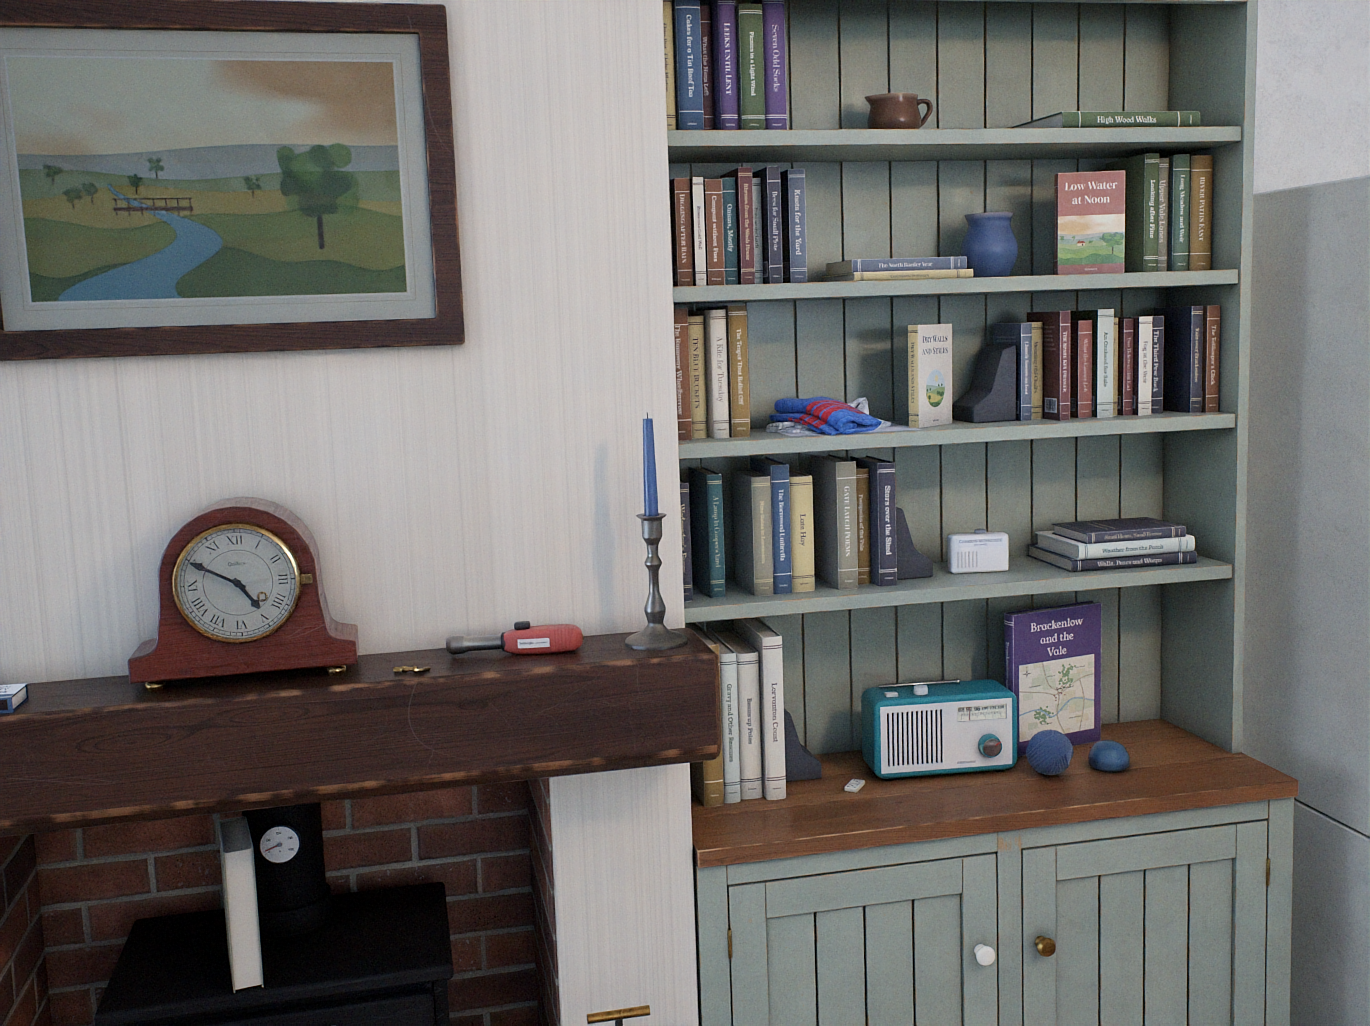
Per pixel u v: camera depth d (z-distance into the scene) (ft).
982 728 8.072
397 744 6.142
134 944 7.259
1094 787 7.848
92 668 6.379
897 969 7.519
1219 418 8.089
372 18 6.229
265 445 6.427
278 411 6.421
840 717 8.612
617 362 6.746
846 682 8.592
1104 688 9.000
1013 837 7.549
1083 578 8.021
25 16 5.921
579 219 6.621
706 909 7.200
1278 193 8.423
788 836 7.260
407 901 7.667
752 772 7.826
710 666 6.423
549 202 6.579
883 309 8.348
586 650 6.550
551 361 6.674
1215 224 8.194
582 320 6.683
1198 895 7.887
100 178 6.101
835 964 7.433
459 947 8.240
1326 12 8.876
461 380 6.590
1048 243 8.533
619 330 6.729
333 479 6.514
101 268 6.146
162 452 6.331
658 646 6.505
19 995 7.183
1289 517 8.507
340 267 6.370
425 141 6.357
